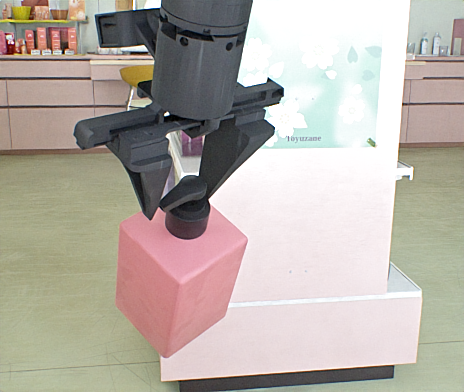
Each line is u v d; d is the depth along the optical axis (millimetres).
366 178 1575
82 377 1786
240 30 396
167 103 420
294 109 1499
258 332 1664
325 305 1673
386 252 1639
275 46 1453
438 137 5349
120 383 1758
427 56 5139
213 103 418
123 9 5013
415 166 4615
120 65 4585
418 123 5288
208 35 397
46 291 2364
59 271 2559
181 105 416
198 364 1662
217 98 418
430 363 1881
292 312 1664
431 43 5488
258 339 1670
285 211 1566
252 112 475
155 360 1881
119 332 2052
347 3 1452
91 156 4847
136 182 467
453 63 5194
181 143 1712
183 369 1660
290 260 1603
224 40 392
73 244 2879
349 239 1613
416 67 4929
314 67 1480
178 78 406
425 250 2850
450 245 2920
